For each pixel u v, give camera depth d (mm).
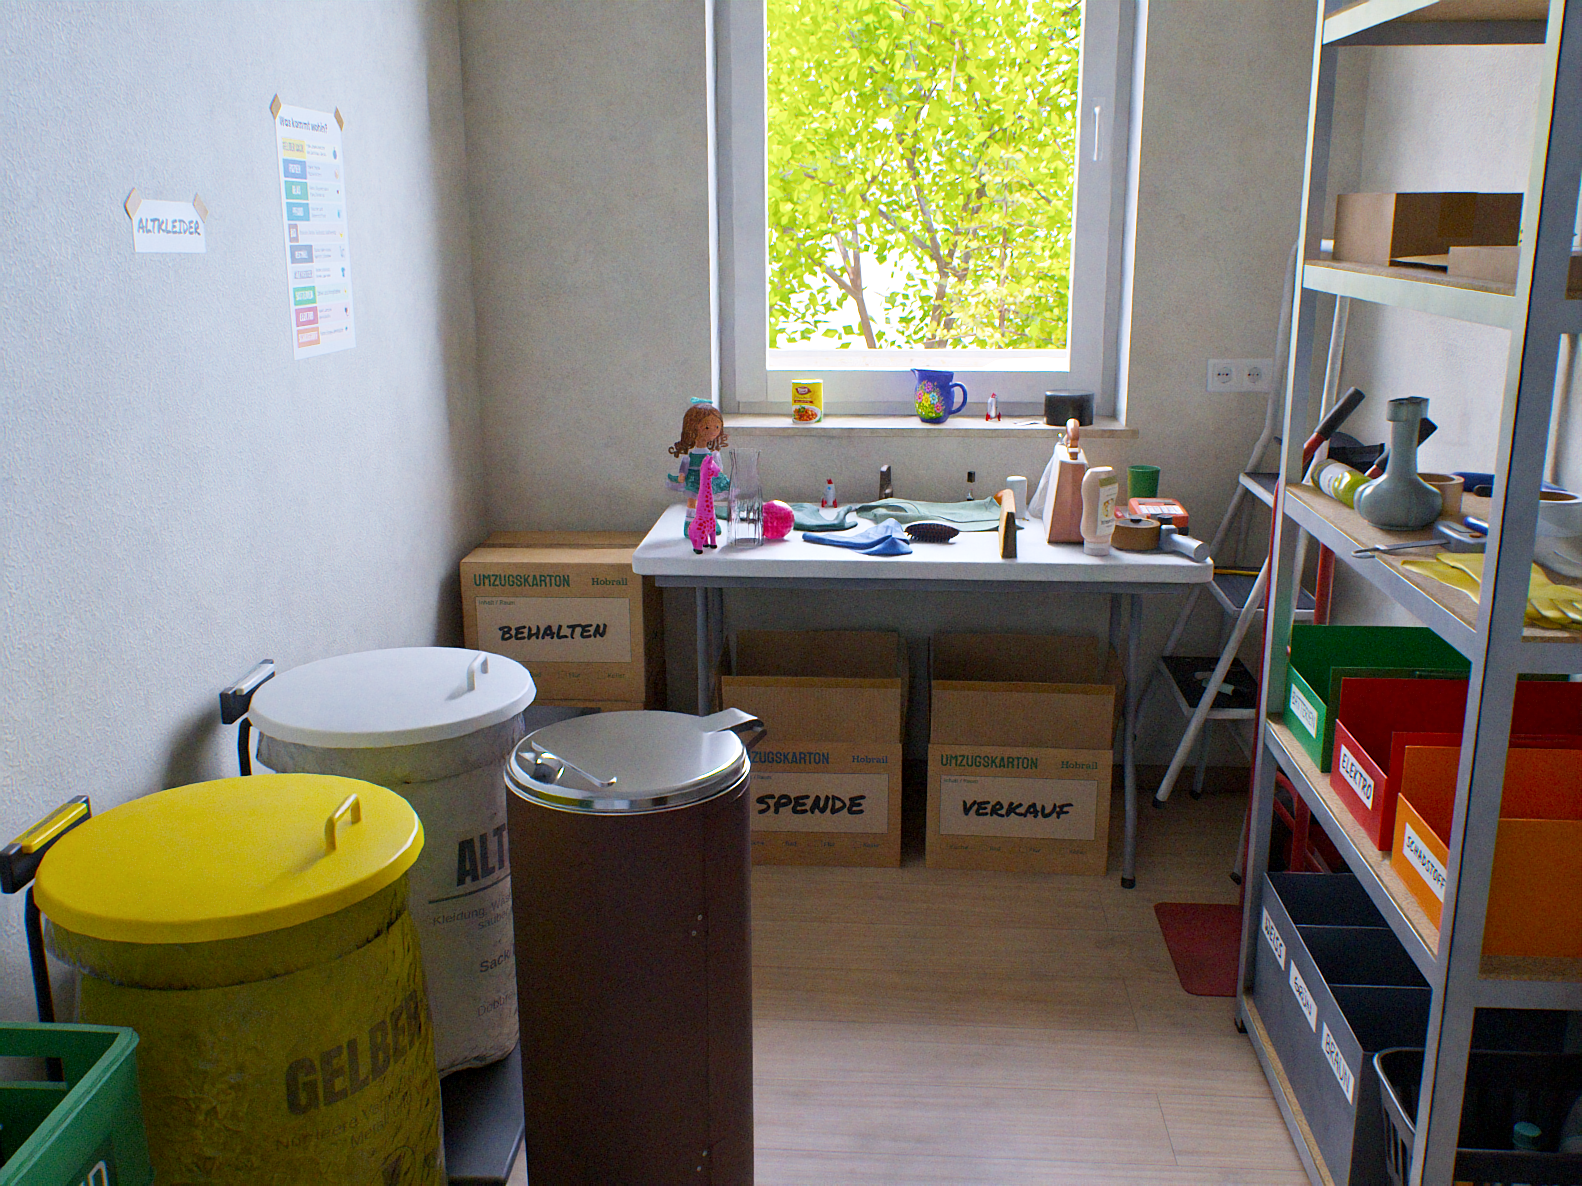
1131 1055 2600
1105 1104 2459
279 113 2455
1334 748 2202
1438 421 2878
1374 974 2396
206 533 2218
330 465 2704
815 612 3745
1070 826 3273
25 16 1738
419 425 3208
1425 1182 1750
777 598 3743
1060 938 3014
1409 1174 1865
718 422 3195
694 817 1909
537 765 1965
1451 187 2827
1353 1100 2056
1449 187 2837
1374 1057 1973
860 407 3805
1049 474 3405
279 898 1552
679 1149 2014
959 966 2905
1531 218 1486
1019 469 3615
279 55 2454
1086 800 3254
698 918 1944
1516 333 1518
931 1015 2731
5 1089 1431
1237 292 3472
